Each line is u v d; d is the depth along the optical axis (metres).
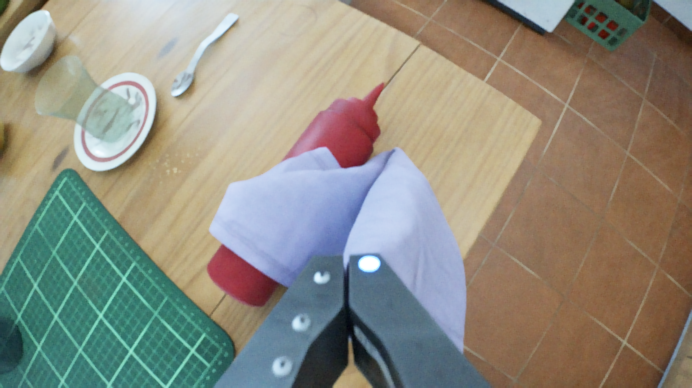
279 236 0.204
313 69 0.299
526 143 0.271
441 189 0.266
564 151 1.021
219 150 0.285
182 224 0.271
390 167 0.228
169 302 0.253
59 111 0.313
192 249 0.266
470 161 0.270
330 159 0.215
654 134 1.016
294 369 0.055
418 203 0.179
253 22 0.319
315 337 0.062
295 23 0.314
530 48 1.124
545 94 1.075
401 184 0.191
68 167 0.294
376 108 0.286
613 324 0.873
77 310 0.254
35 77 0.332
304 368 0.058
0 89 0.336
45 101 0.320
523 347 0.885
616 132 1.027
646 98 1.053
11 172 0.300
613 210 0.962
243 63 0.306
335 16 0.314
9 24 0.357
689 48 1.106
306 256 0.224
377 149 0.277
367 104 0.241
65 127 0.307
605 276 0.913
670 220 0.935
